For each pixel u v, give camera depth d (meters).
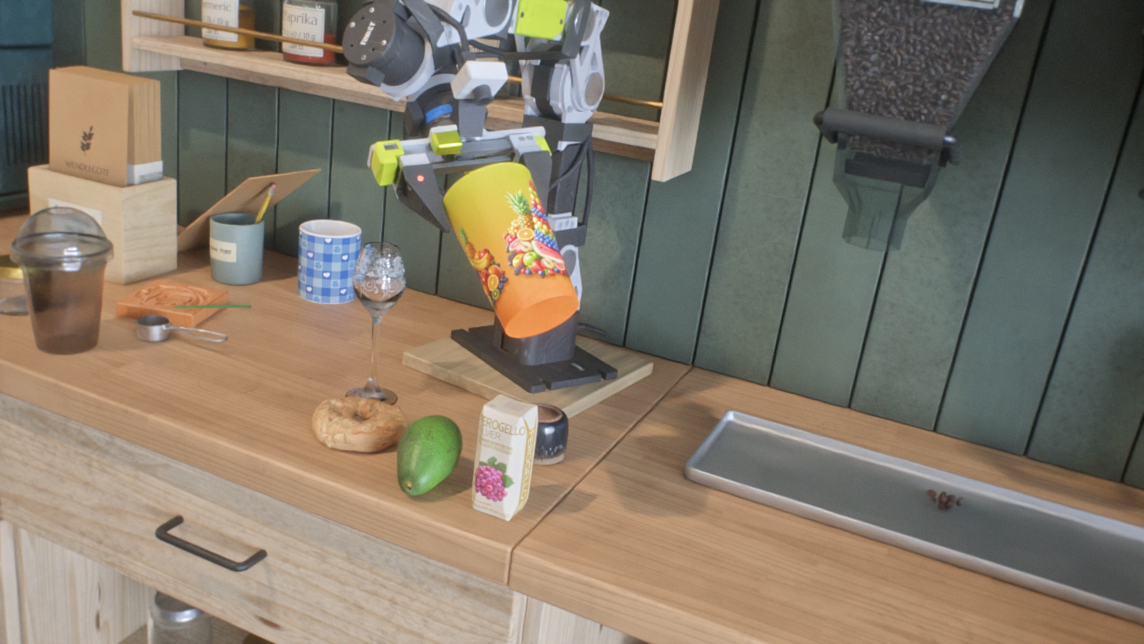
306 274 1.330
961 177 1.088
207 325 1.217
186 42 1.406
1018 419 1.128
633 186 1.250
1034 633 0.811
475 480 0.877
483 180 0.805
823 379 1.212
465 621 0.916
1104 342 1.070
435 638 0.937
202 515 1.030
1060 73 1.022
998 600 0.851
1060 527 0.984
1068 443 1.112
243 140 1.493
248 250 1.351
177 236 1.397
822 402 1.223
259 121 1.471
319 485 0.908
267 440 0.962
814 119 0.811
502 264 0.784
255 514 0.996
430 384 1.132
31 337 1.122
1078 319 1.075
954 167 1.088
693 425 1.113
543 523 0.880
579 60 1.034
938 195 1.102
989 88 1.054
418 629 0.943
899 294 1.148
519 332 0.808
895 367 1.172
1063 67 1.020
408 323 1.307
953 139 0.768
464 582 0.904
